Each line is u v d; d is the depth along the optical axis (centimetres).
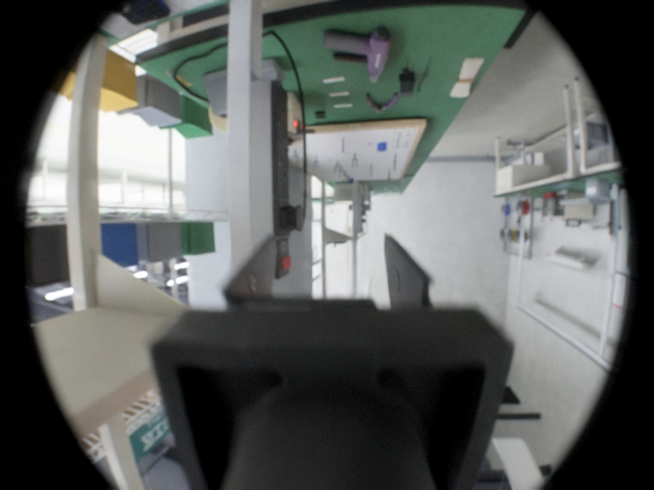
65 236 52.9
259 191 38.9
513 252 405.7
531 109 243.9
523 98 222.7
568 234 289.5
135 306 37.9
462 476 7.8
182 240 100.3
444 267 479.0
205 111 102.8
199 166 130.1
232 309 8.1
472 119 285.6
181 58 49.1
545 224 341.1
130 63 69.3
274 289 139.0
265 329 7.1
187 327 7.1
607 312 184.1
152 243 81.5
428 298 9.9
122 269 37.9
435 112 79.0
